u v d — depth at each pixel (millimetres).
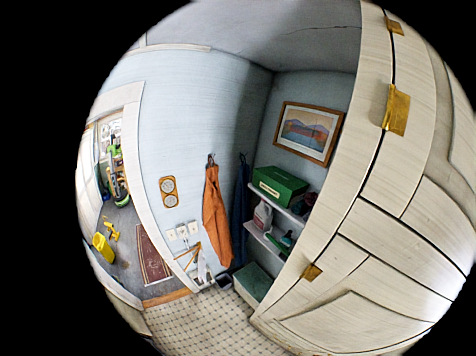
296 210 604
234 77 527
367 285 117
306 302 203
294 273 205
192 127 526
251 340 716
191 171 638
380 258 106
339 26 125
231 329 794
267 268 1229
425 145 60
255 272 1183
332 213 140
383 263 103
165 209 575
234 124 711
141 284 621
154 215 516
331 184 135
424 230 69
